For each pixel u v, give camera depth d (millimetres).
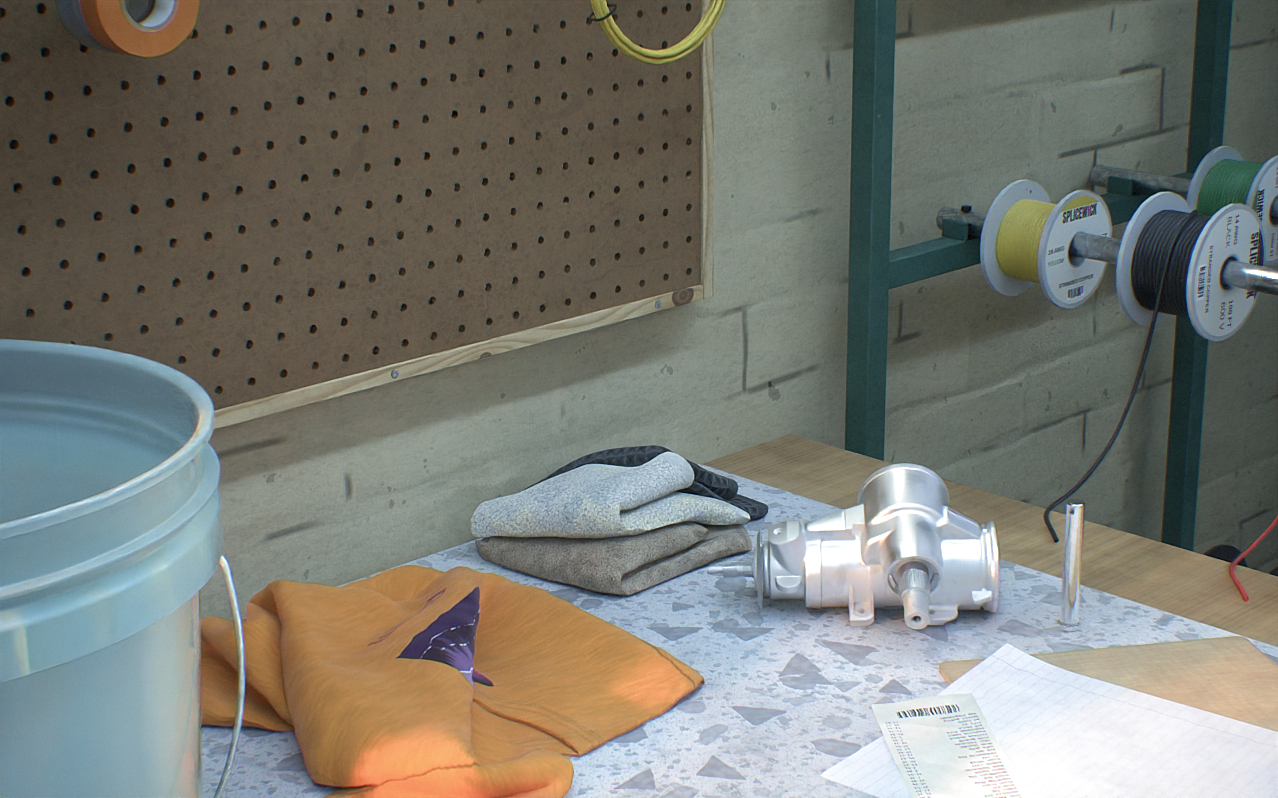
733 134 1748
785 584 1473
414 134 1484
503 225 1558
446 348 1545
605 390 1707
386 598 1423
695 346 1769
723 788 1256
